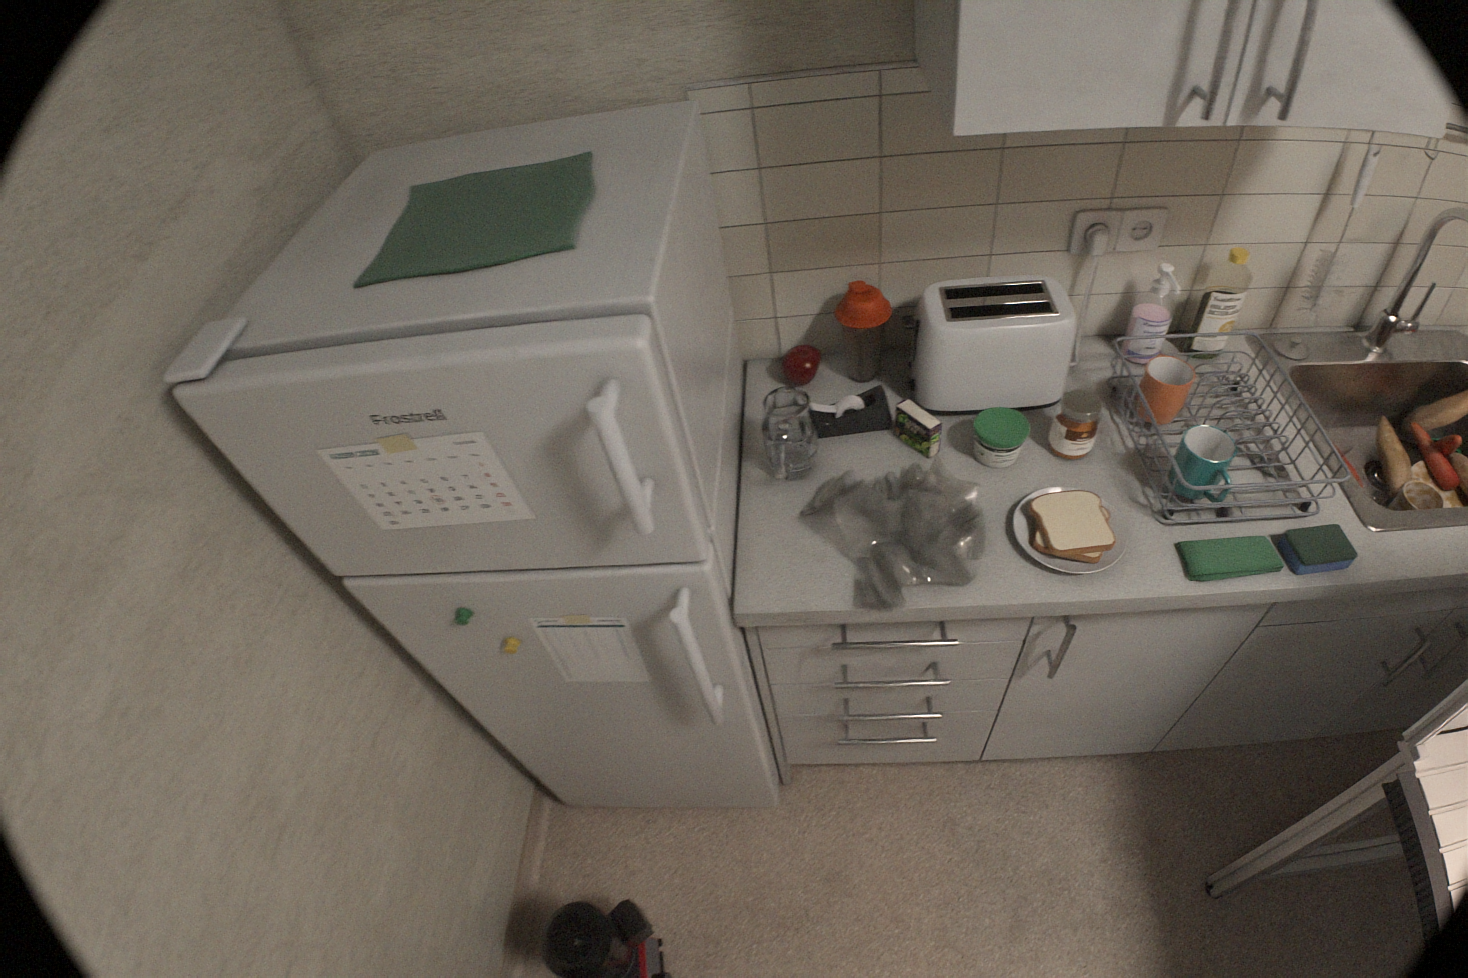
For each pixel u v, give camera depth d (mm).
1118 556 1027
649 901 1635
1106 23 686
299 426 746
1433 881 749
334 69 1037
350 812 1074
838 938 1535
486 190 900
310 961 937
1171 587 1001
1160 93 736
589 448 759
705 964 1531
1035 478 1166
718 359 1099
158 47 739
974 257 1265
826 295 1339
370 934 1082
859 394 1282
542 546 901
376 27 990
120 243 717
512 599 1003
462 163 988
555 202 844
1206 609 1092
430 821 1298
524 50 1023
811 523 1164
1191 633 1151
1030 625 1148
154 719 741
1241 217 1165
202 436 842
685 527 859
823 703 1395
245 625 898
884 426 1274
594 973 1220
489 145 1020
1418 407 1309
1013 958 1457
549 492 818
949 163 1135
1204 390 1250
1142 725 1447
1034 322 1135
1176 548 1043
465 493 822
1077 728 1461
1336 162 1067
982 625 1146
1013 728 1465
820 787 1766
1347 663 1233
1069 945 1456
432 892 1276
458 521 864
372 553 928
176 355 803
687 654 983
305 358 708
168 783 749
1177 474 1000
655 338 687
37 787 578
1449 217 1007
